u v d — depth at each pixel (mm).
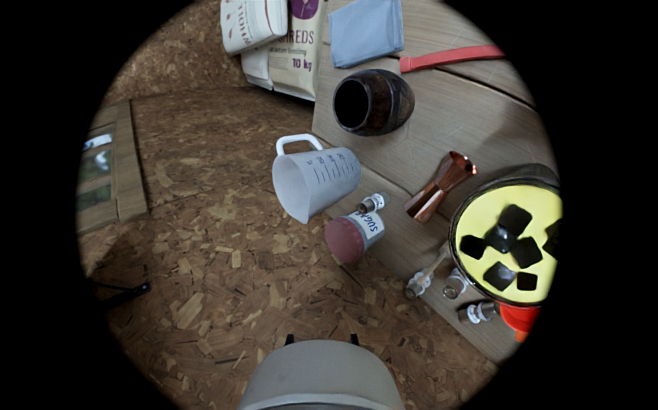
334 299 391
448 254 308
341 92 270
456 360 326
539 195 110
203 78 1358
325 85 416
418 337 353
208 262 409
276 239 480
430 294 387
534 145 201
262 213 537
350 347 102
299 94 1135
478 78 224
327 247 483
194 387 253
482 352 329
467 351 338
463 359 327
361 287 418
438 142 291
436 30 235
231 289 376
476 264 156
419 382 297
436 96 271
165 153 691
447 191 276
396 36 270
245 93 1412
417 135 312
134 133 782
